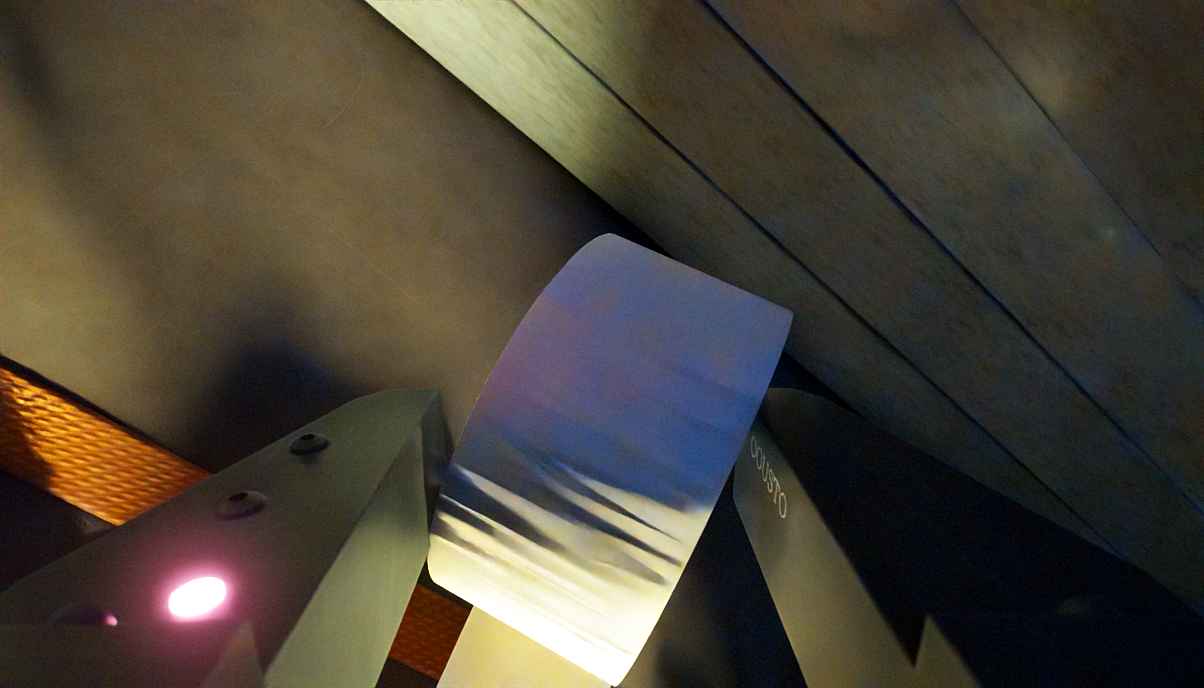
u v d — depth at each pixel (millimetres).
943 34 257
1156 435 389
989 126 279
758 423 113
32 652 52
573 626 112
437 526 114
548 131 396
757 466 114
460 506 110
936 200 320
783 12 276
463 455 108
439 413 124
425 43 379
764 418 111
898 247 355
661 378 107
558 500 105
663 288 120
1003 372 401
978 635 54
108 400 275
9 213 272
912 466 96
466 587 121
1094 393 383
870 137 307
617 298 116
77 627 54
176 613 65
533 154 414
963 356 404
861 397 488
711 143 350
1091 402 391
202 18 329
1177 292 306
